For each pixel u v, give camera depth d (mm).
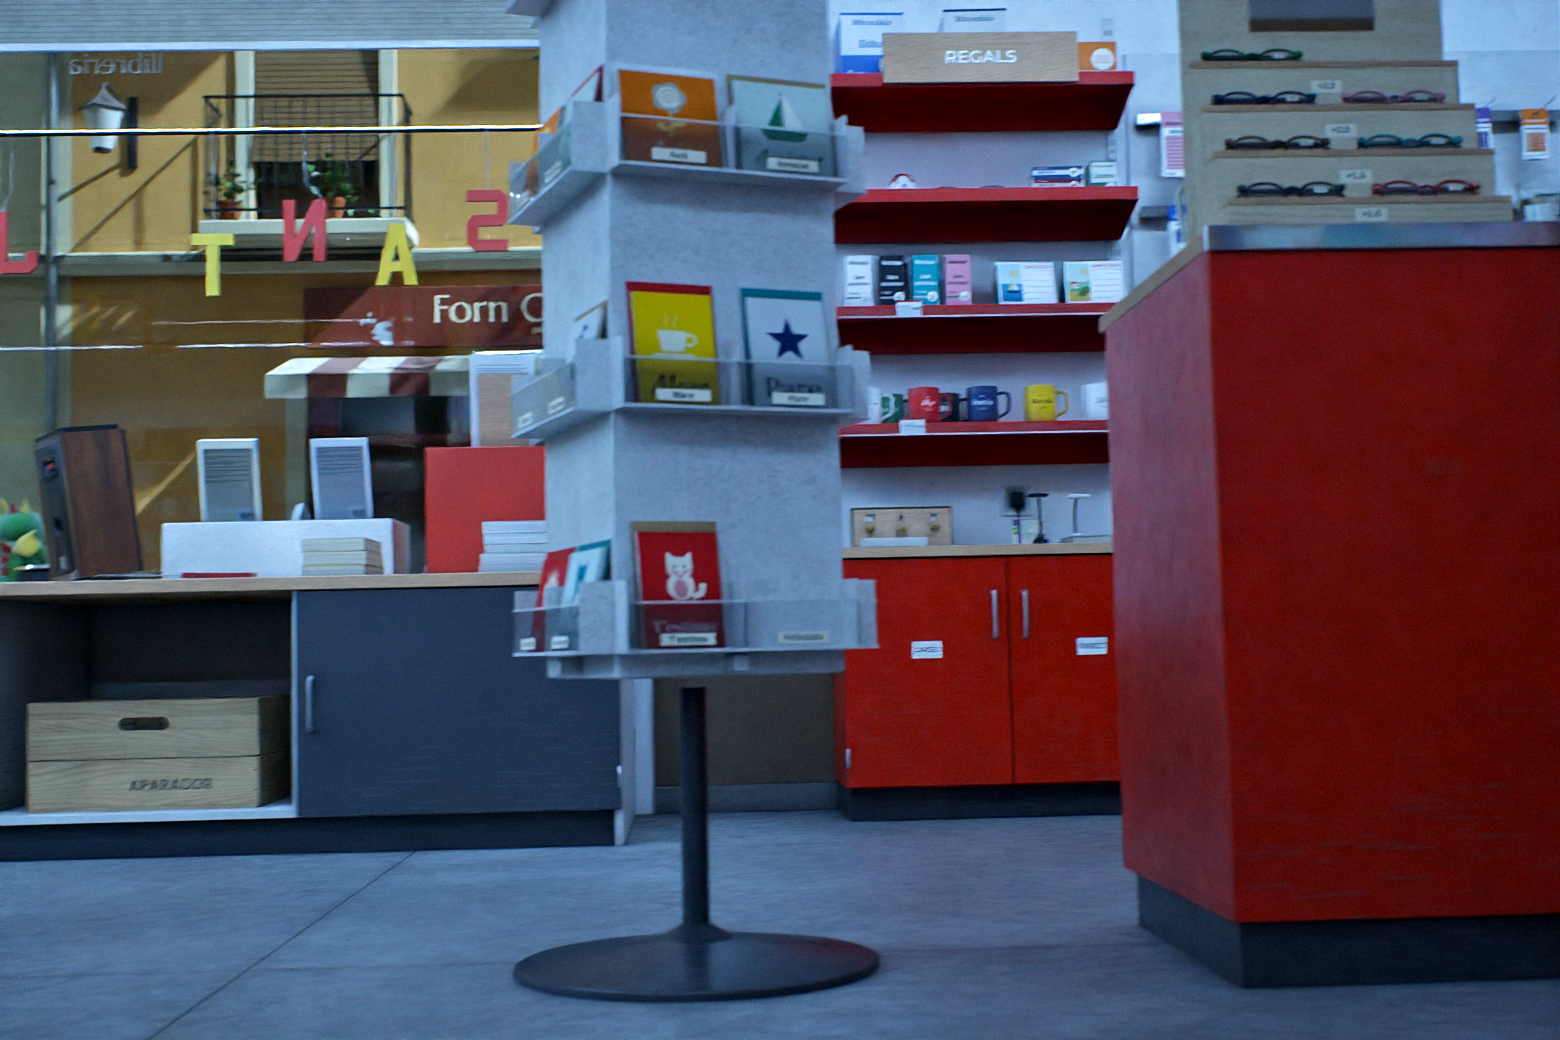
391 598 4029
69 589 3999
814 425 2403
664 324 2317
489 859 3829
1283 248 2265
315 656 4013
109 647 4777
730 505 2351
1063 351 4945
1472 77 5043
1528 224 2279
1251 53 2479
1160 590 2531
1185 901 2471
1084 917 2828
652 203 2340
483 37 5095
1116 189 4742
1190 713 2389
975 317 4704
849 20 4810
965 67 4735
